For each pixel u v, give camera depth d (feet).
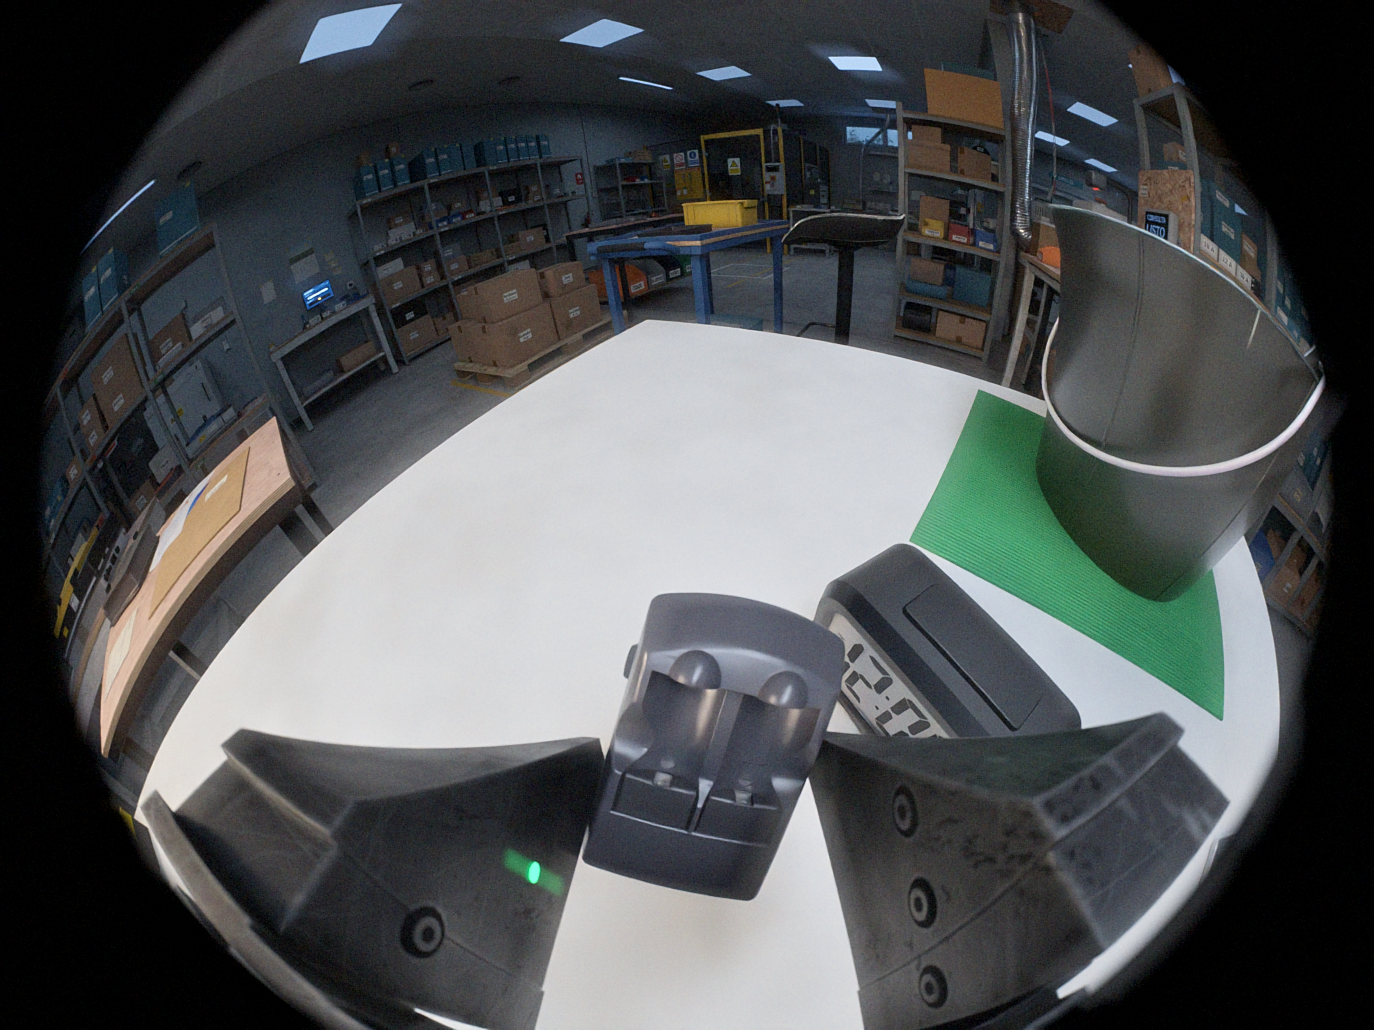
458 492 1.142
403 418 7.873
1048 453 0.818
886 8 3.616
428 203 9.432
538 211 14.746
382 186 7.783
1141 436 0.439
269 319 7.260
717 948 0.300
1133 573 0.536
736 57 8.979
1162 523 0.427
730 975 0.258
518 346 7.647
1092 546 0.651
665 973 0.267
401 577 0.890
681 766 0.264
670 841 0.225
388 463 6.389
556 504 1.051
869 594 0.473
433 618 0.789
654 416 1.343
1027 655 0.361
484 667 0.695
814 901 0.343
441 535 1.000
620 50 7.686
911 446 1.094
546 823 0.183
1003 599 0.670
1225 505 0.252
